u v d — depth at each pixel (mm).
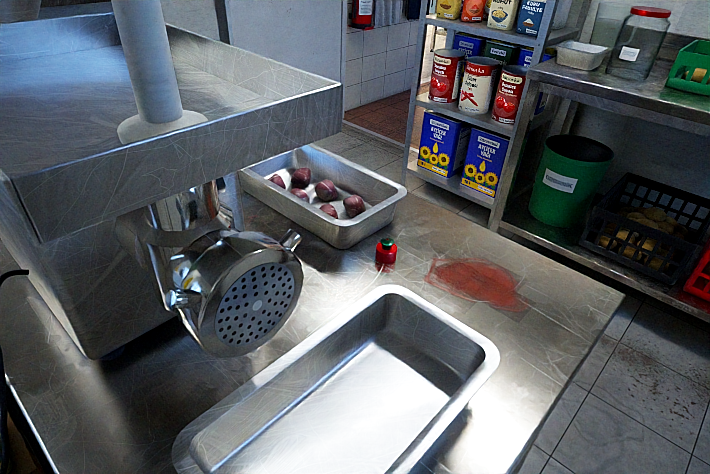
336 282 682
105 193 279
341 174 876
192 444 408
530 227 2053
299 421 492
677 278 1743
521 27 1929
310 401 512
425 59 5138
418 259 736
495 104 2166
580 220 2065
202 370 544
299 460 457
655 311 1961
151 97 345
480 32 2011
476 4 2048
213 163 328
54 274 440
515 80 2039
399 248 758
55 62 534
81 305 474
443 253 752
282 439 474
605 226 1843
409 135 2533
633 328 1873
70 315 472
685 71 1728
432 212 853
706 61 1473
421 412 507
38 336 575
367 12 3191
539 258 752
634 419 1530
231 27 2486
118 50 587
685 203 1992
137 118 365
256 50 2663
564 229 2052
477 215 2524
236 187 559
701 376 1689
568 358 584
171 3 2361
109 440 469
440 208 866
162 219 393
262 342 431
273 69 443
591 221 1874
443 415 437
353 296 659
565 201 1979
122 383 525
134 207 297
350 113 3690
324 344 512
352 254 739
